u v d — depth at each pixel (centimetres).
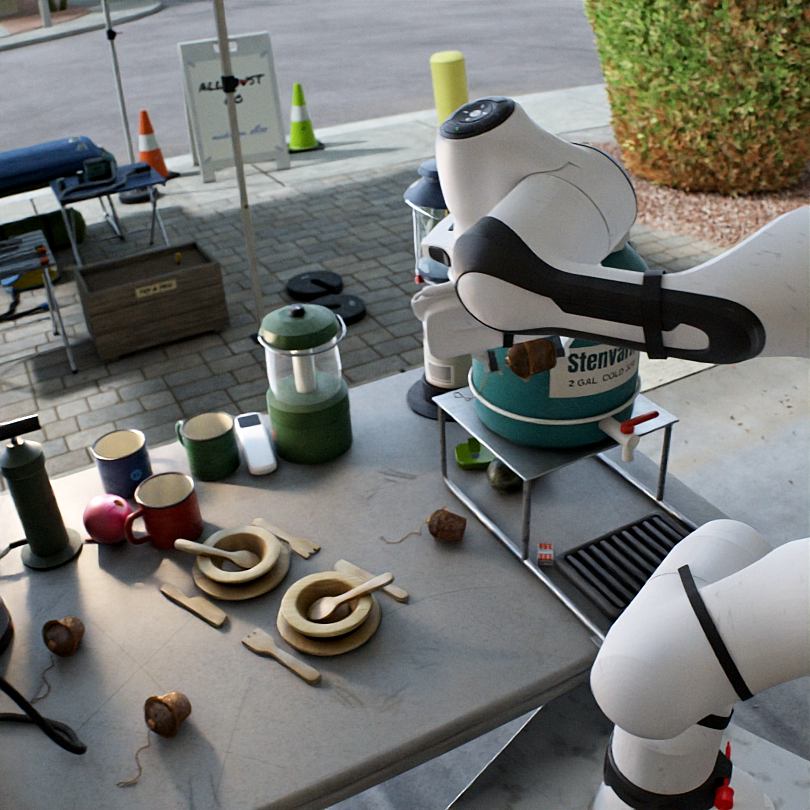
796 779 97.8
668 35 427.2
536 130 71.5
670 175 481.2
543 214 67.6
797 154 457.2
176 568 120.6
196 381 321.6
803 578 64.1
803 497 241.9
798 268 55.9
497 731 181.2
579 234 68.2
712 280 58.6
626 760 84.4
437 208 132.2
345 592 111.6
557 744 105.9
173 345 348.2
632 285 61.3
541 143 70.8
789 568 65.7
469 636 106.9
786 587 65.0
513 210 68.3
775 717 177.7
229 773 90.9
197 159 581.2
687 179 474.8
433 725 95.4
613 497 129.0
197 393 313.3
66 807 87.2
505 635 106.6
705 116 444.4
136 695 100.8
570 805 98.1
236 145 307.7
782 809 94.5
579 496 129.7
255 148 549.2
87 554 123.9
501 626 108.0
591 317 64.0
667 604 71.6
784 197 470.0
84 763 92.3
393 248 425.5
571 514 126.2
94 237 471.3
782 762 100.2
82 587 117.8
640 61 447.2
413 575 117.1
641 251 406.9
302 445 138.5
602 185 69.6
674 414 283.8
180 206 506.7
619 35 446.1
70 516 132.0
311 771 90.8
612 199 69.9
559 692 101.7
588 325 65.1
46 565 121.0
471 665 102.8
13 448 114.2
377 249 425.4
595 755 104.0
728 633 67.1
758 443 266.5
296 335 129.6
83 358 343.1
